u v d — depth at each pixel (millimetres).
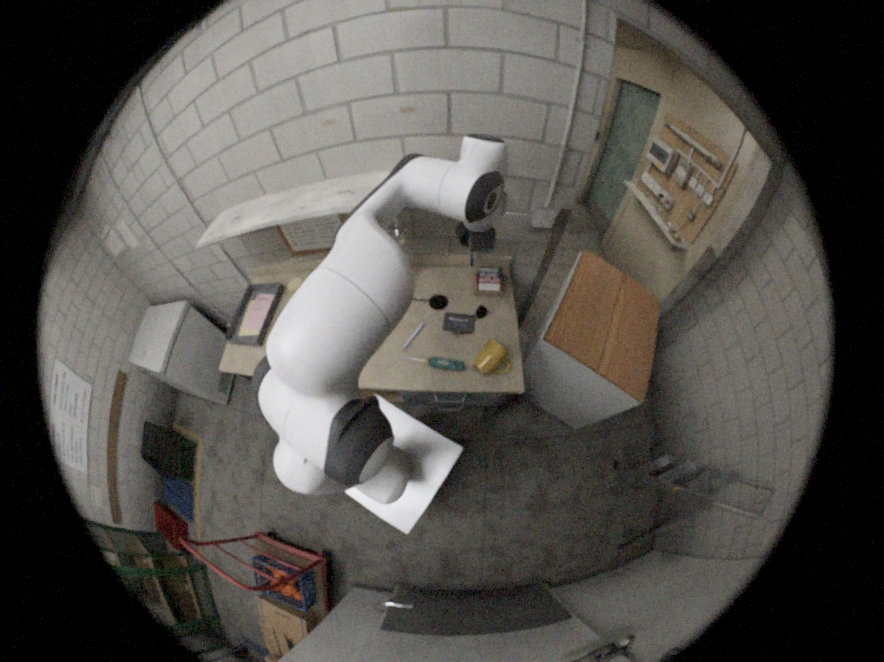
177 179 531
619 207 1955
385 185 331
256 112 437
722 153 448
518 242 1004
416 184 345
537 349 1177
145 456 1046
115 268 796
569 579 1022
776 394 330
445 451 851
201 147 462
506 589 1003
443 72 419
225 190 686
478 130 589
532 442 1568
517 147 624
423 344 951
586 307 1141
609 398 1057
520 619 634
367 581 1115
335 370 213
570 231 2573
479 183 315
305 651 285
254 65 269
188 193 624
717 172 583
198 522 1132
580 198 2774
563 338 1067
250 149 560
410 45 336
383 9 210
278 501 1375
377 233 251
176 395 1723
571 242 2478
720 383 854
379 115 545
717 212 734
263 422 1670
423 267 1132
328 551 1217
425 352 935
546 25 218
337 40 288
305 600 767
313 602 826
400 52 358
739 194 467
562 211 819
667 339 1465
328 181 725
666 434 1338
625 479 1343
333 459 222
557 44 271
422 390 870
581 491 1360
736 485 460
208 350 1514
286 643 554
